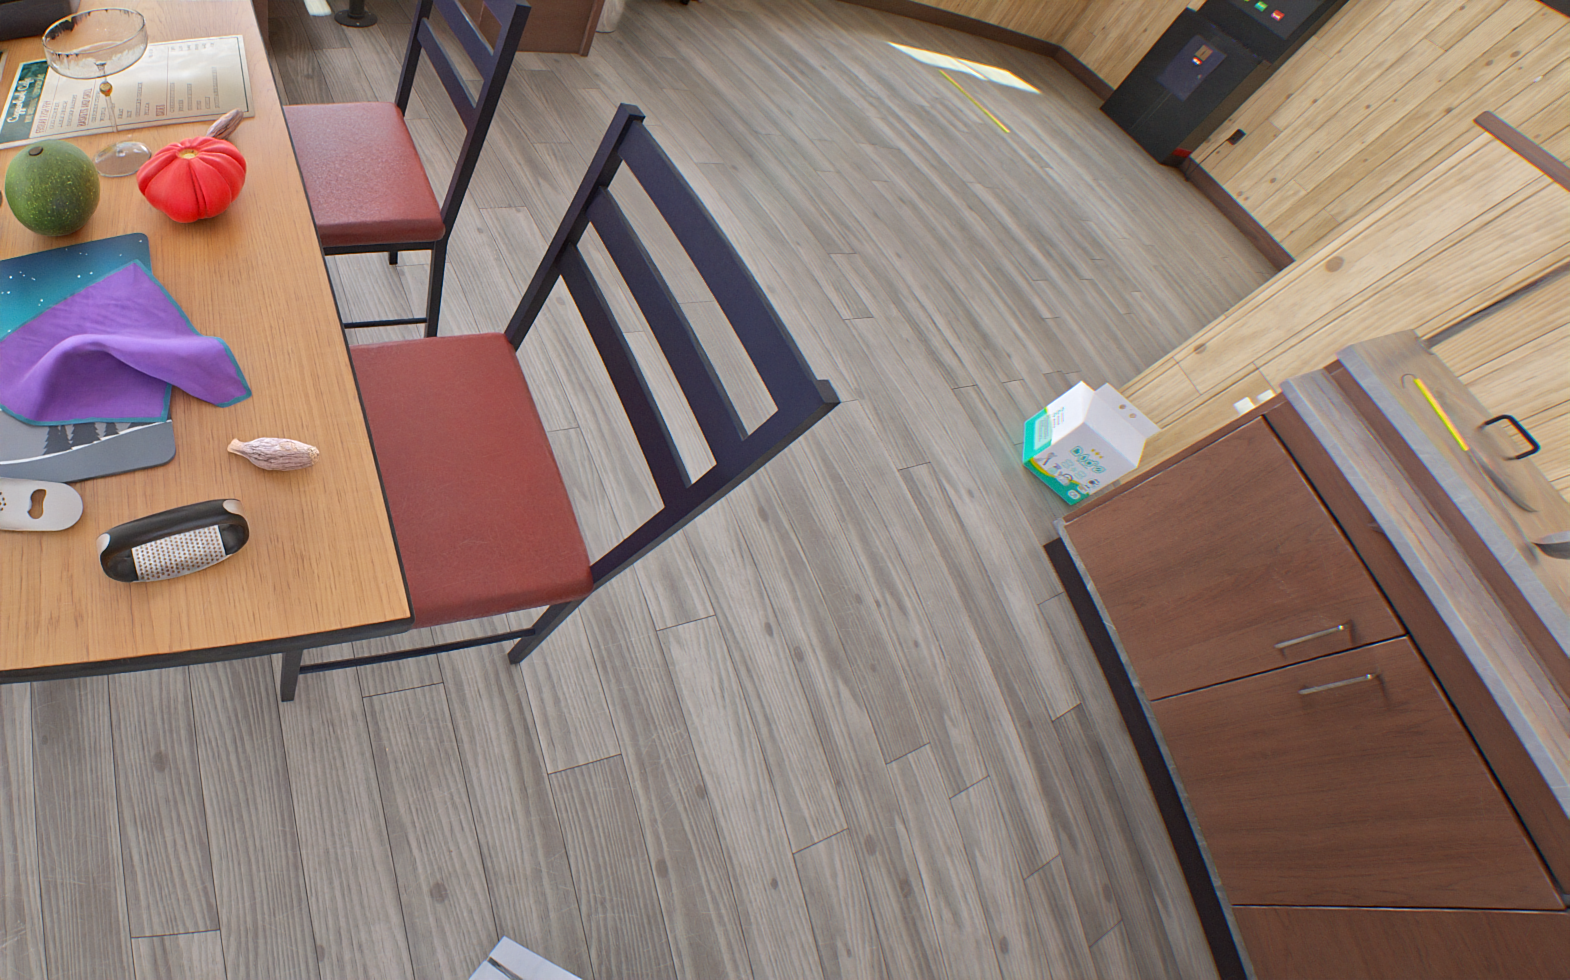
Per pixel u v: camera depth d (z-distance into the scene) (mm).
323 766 1067
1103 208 2107
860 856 918
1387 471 423
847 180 1963
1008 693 1039
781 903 896
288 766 1068
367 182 1107
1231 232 2205
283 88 2100
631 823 995
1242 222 2210
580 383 1466
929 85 2536
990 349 1559
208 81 789
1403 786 386
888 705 1059
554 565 755
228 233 639
